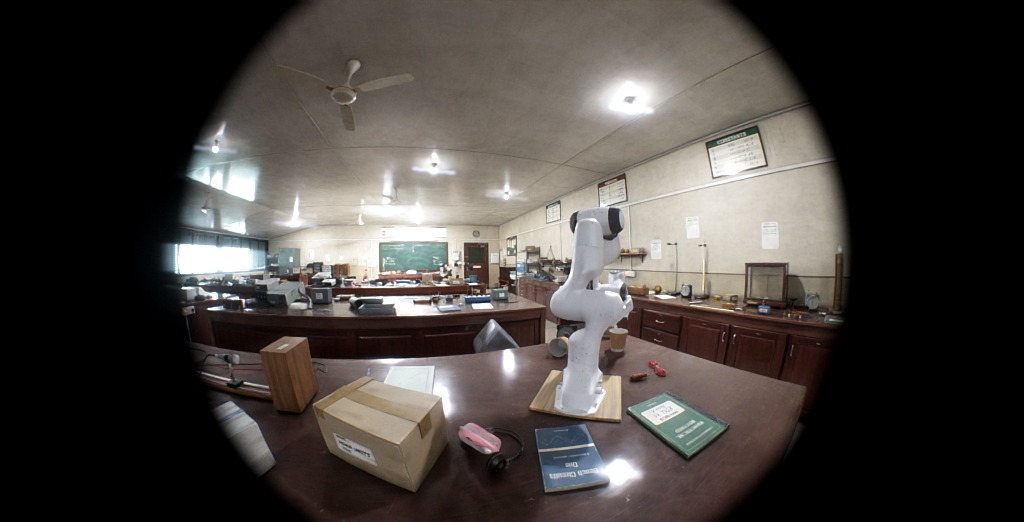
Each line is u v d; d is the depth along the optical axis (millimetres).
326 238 8341
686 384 700
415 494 324
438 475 393
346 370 850
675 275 2933
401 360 1046
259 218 4860
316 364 839
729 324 1588
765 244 1691
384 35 1060
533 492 355
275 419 402
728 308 1682
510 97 2013
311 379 606
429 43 1235
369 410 414
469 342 2208
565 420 621
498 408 702
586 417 615
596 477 368
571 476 383
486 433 444
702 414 491
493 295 2926
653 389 722
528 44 1320
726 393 561
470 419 635
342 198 4963
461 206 6901
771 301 1423
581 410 638
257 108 1227
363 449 347
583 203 5042
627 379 833
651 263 3364
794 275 1355
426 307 2391
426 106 2053
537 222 7261
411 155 3201
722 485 235
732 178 2006
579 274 746
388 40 1117
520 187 5146
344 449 359
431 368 979
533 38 1257
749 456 269
